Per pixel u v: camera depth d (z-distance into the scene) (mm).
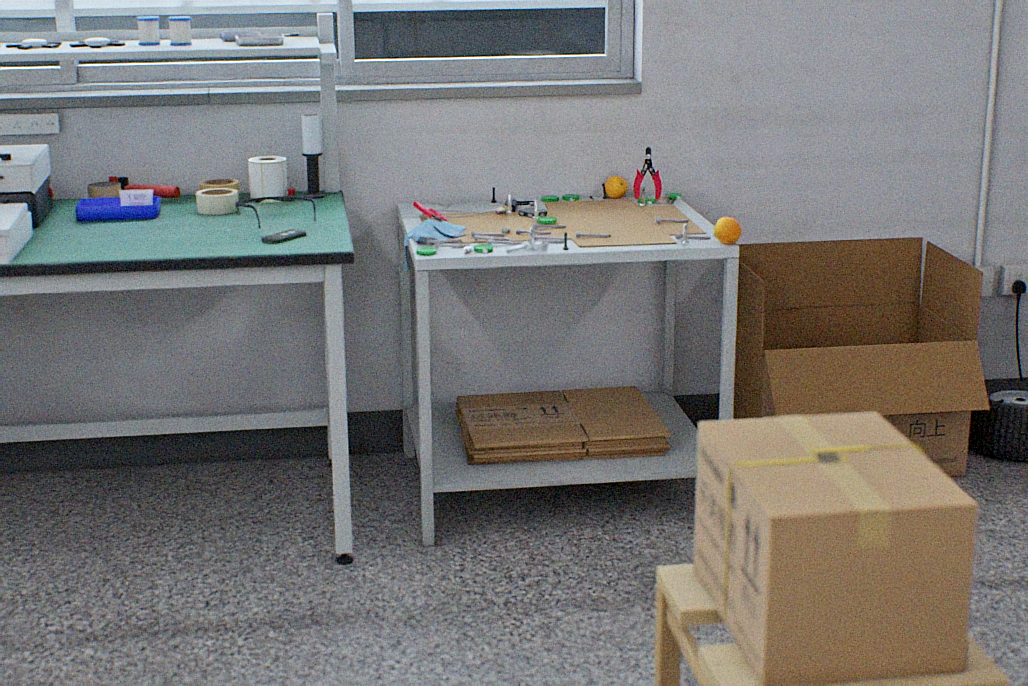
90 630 3518
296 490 4314
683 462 4059
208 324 4413
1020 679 3278
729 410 3960
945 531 2320
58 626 3538
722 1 4357
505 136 4380
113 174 4258
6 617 3583
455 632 3498
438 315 4500
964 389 4207
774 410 4240
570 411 4269
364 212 4385
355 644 3446
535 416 4231
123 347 4398
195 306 4393
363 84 4368
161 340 4407
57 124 4171
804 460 2486
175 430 4290
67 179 4245
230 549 3938
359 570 3814
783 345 4618
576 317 4561
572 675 3307
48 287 3559
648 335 4608
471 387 4577
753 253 4531
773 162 4511
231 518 4128
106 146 4234
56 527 4078
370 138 4328
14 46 3925
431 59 4399
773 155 4505
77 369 4397
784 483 2396
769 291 4569
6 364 4365
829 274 4581
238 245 3659
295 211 4027
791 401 4140
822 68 4452
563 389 4619
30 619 3572
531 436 4082
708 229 4021
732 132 4468
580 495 4266
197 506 4208
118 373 4417
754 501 2351
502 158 4396
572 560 3862
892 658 2369
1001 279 4697
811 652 2346
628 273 4545
